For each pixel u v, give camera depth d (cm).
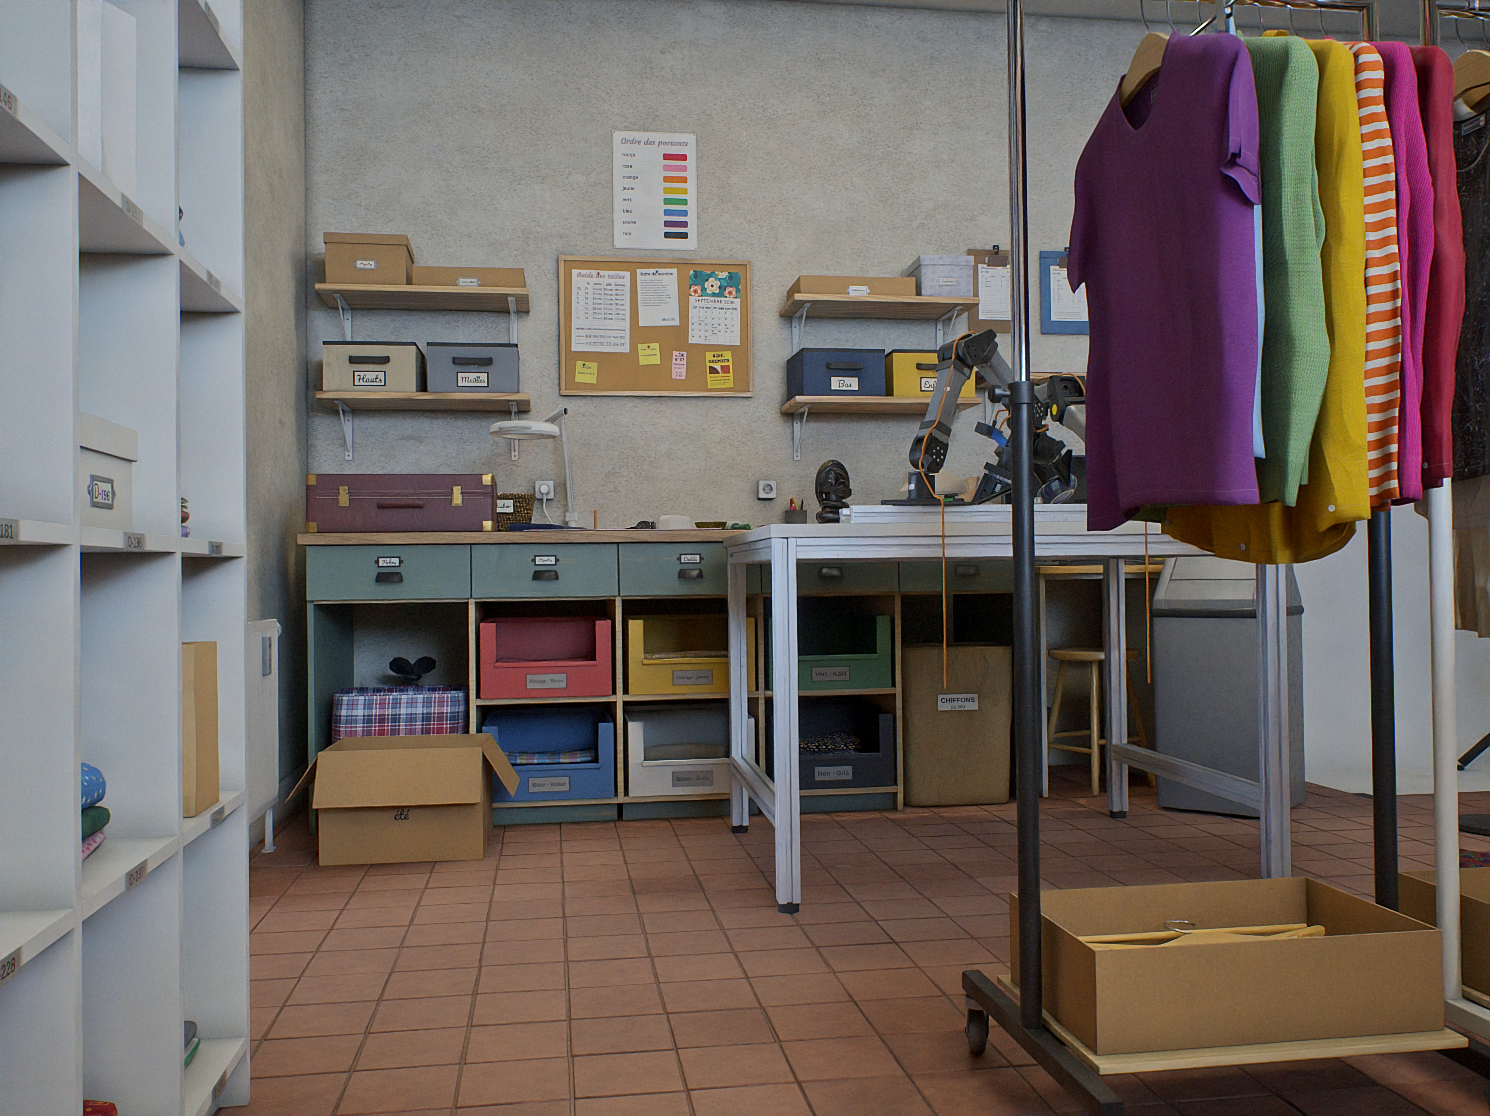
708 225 473.2
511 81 463.1
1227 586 382.5
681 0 473.1
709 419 472.0
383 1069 193.2
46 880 115.5
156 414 148.6
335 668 408.3
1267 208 159.3
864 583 394.8
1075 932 188.5
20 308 116.0
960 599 470.9
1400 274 156.1
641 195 469.2
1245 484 153.5
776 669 279.6
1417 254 157.9
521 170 463.1
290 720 415.0
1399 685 497.0
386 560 373.0
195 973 179.2
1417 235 157.8
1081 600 492.9
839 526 280.8
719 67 474.8
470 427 458.8
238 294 181.6
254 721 319.3
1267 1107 175.4
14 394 115.8
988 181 490.0
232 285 181.5
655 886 304.7
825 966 240.9
